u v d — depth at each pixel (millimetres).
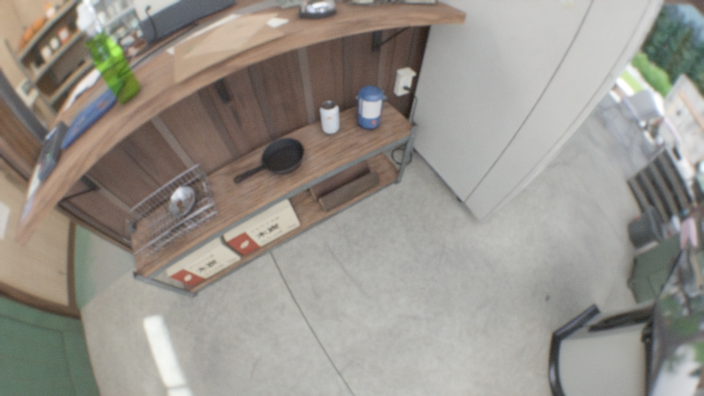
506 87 614
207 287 1006
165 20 414
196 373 814
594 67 311
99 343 770
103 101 302
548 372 798
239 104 686
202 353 863
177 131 608
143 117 299
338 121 861
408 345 921
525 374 817
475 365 865
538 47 429
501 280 1040
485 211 1026
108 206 585
